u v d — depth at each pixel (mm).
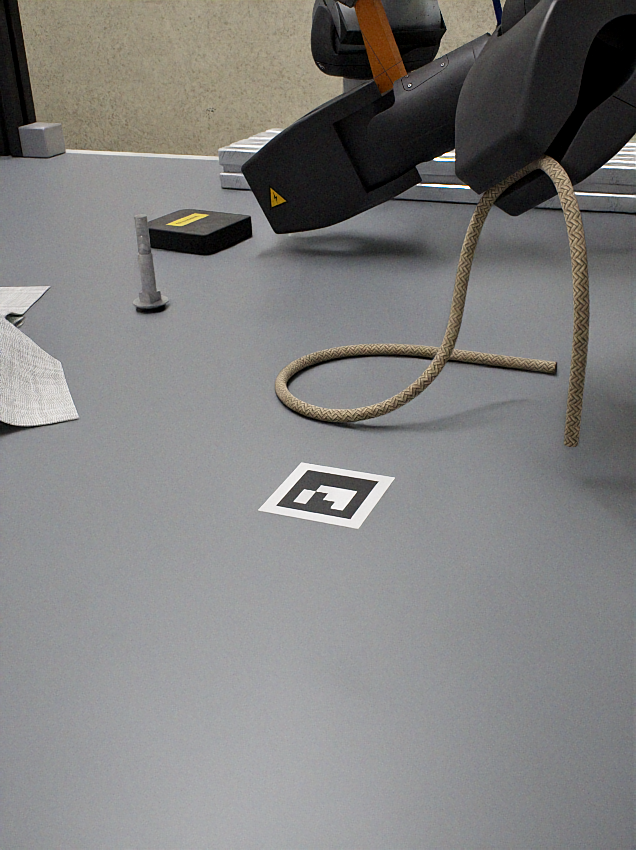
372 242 841
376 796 303
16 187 1097
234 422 541
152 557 426
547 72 445
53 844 292
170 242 842
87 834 295
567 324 650
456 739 323
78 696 349
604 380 569
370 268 777
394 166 766
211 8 2327
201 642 373
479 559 414
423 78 744
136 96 2498
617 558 410
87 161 1210
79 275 794
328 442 515
